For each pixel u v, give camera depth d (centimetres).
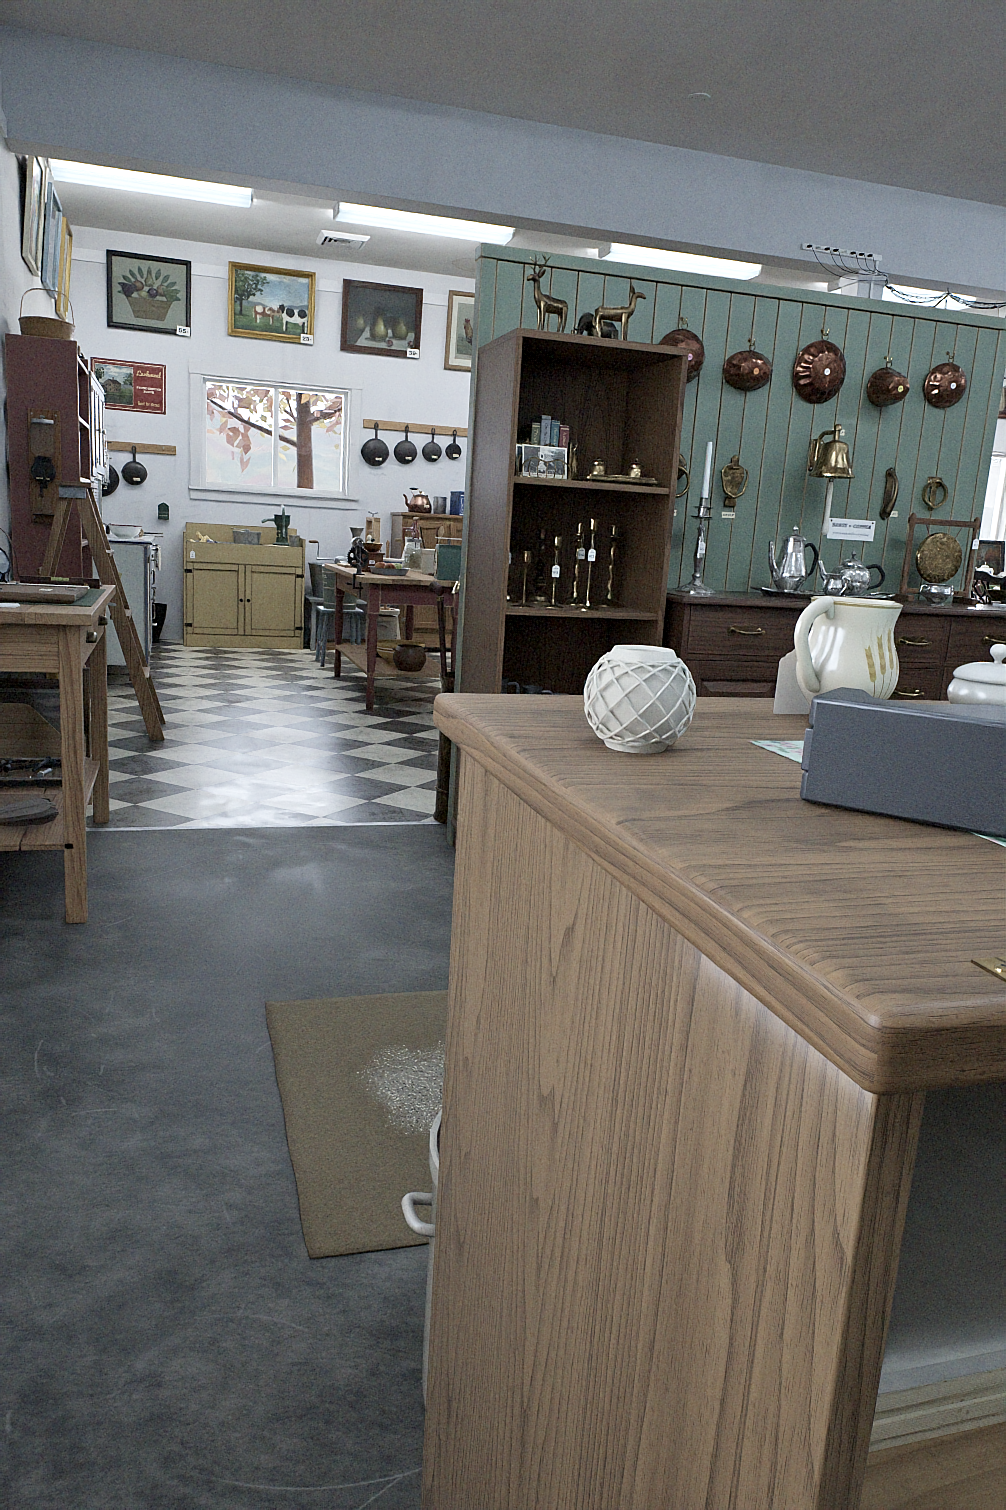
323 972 253.7
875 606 83.2
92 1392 129.7
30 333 526.1
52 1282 147.5
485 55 515.0
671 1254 51.8
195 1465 120.6
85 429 594.8
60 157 549.5
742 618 323.5
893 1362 49.1
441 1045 220.5
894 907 43.1
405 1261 156.1
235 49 525.7
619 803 57.2
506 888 77.8
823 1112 39.6
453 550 596.9
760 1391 43.9
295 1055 212.7
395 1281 151.9
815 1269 40.1
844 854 50.2
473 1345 87.0
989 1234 58.8
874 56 490.7
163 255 821.7
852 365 363.5
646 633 328.3
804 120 569.1
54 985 238.0
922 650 344.7
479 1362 85.3
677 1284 51.2
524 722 79.5
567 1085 65.7
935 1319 52.0
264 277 840.7
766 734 80.9
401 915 293.7
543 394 334.1
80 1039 214.8
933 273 683.6
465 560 340.0
